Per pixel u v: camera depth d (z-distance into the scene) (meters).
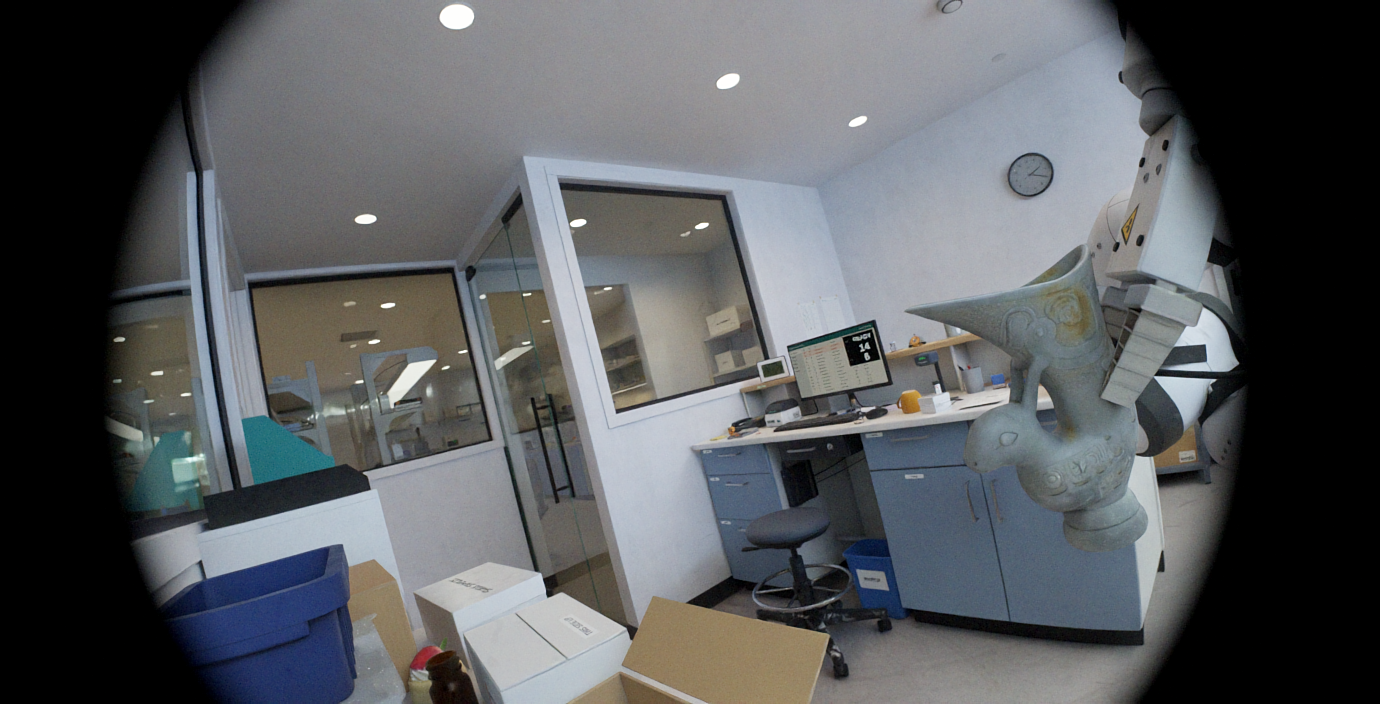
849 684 1.719
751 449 2.506
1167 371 0.405
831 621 2.020
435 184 2.588
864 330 2.307
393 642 0.641
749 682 0.337
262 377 2.878
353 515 0.913
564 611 0.602
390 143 2.121
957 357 2.115
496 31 1.665
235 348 1.840
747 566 2.675
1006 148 3.020
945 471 1.755
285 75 1.521
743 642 0.365
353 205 2.534
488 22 1.612
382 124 1.975
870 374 2.320
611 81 2.138
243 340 2.626
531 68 1.916
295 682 0.349
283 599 0.347
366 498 0.933
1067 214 2.822
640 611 2.448
